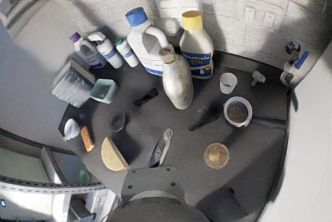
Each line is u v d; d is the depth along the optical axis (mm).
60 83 401
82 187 416
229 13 241
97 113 506
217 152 261
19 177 177
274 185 237
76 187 385
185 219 56
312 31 118
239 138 322
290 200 135
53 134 554
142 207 66
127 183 130
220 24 289
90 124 495
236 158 303
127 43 446
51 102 511
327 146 91
